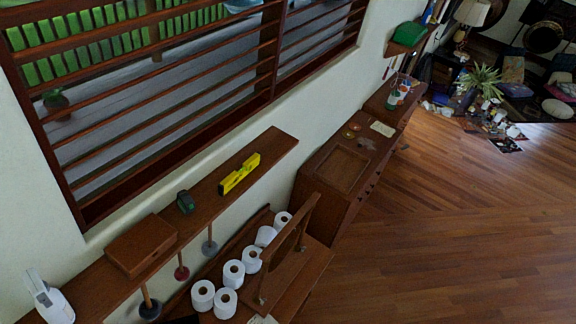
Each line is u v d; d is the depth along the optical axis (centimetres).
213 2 95.8
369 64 244.7
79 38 66.6
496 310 270.7
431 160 391.7
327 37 172.1
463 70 554.5
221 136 129.6
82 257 92.2
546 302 283.3
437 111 464.6
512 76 528.9
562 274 306.6
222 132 129.1
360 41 206.7
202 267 169.9
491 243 318.7
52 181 72.5
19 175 65.5
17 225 70.6
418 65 446.5
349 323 244.6
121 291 92.5
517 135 459.1
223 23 102.8
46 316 76.9
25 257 76.4
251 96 137.7
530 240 329.3
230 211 163.9
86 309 88.0
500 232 330.3
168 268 138.9
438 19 399.0
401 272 281.1
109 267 96.6
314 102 186.6
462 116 470.8
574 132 490.5
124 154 97.8
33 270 72.1
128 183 105.2
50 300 72.5
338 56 193.8
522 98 529.6
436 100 479.2
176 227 109.1
